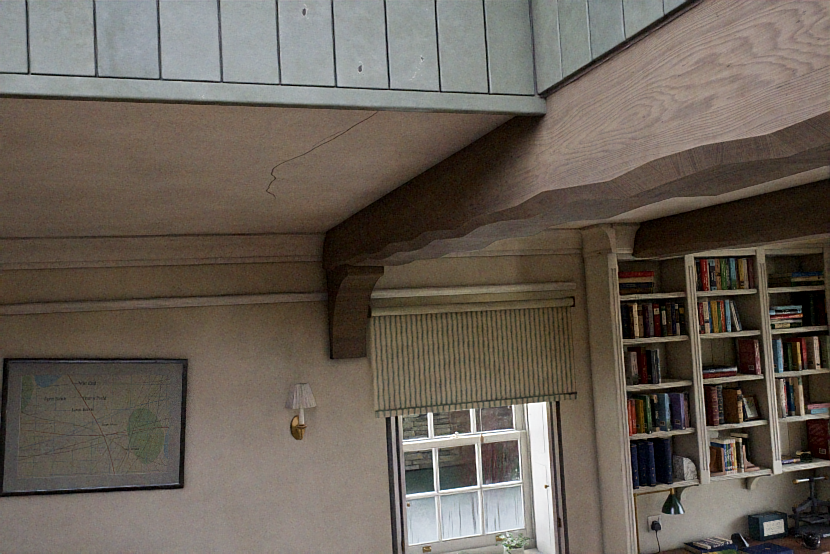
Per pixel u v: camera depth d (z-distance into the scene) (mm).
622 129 1399
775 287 4716
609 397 4220
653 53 1303
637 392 4458
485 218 2011
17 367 3472
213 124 1734
